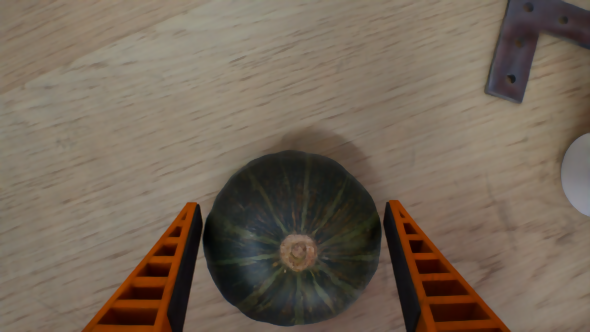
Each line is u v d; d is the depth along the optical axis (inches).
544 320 8.40
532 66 8.62
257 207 6.28
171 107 8.69
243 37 8.73
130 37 8.77
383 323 8.45
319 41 8.70
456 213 8.52
